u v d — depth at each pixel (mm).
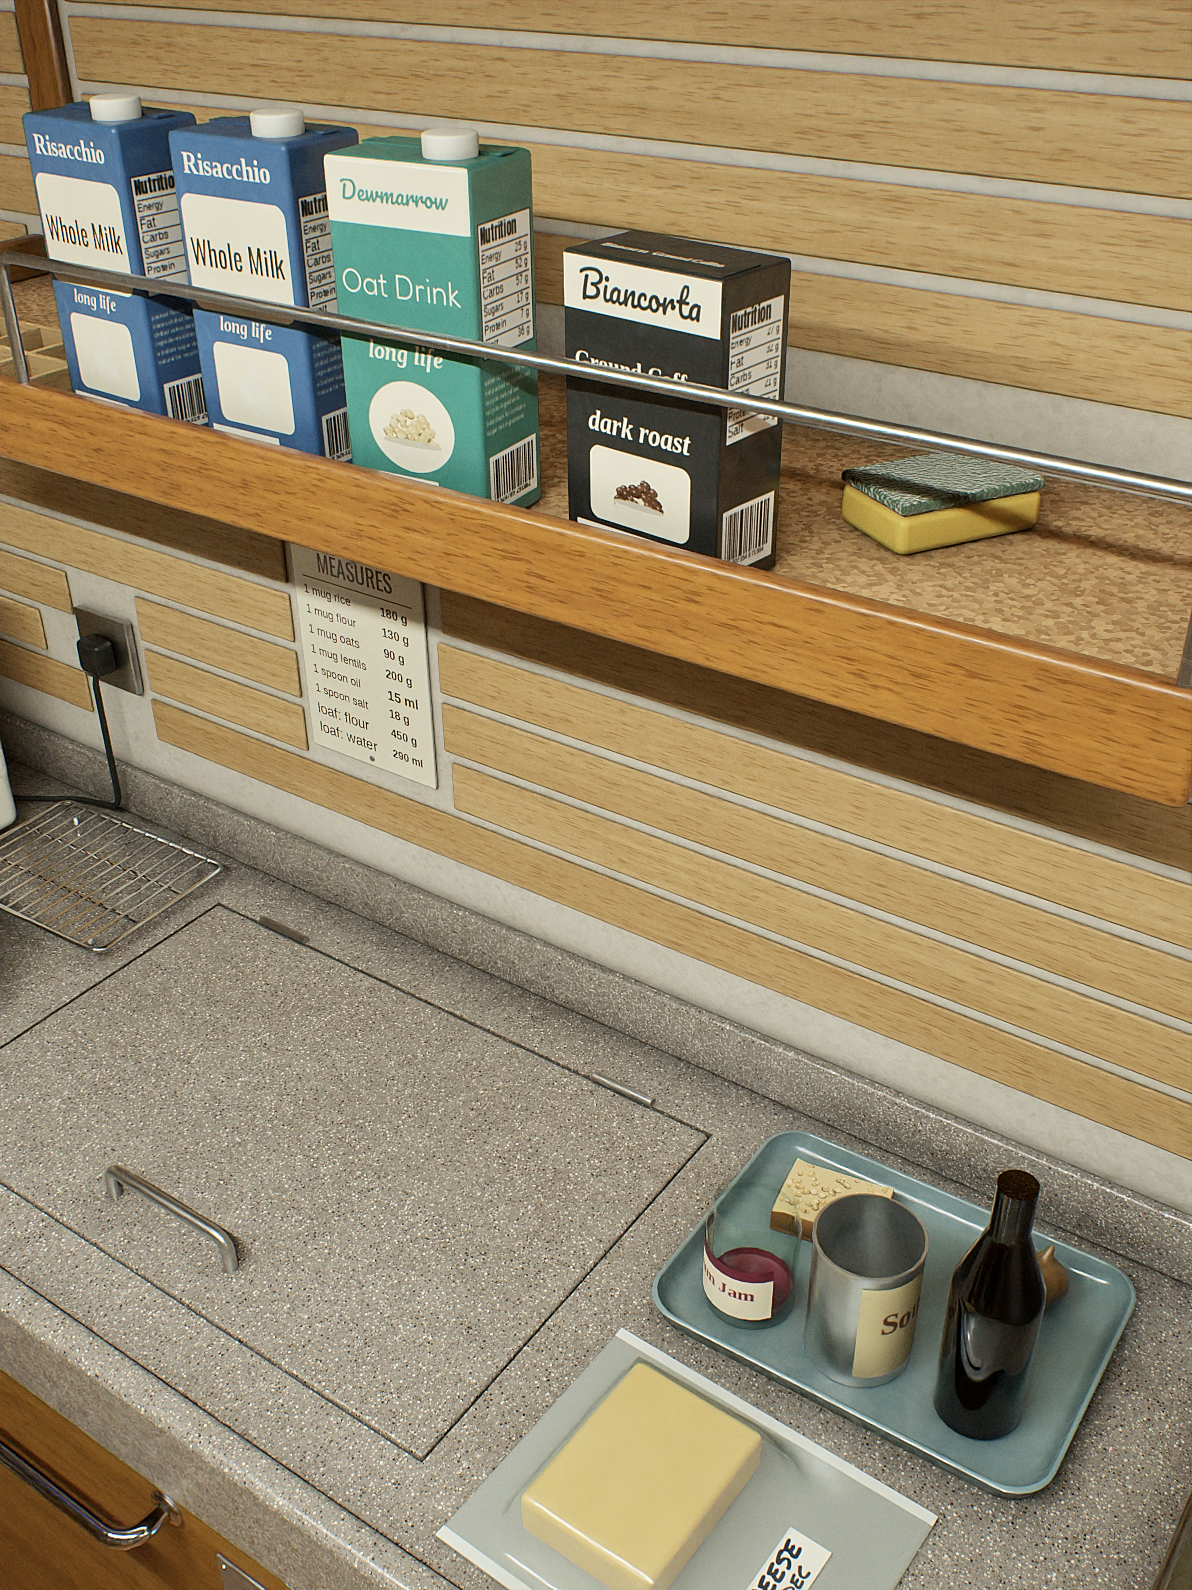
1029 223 878
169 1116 1305
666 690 1192
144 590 1524
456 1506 1000
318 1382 1080
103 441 973
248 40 1144
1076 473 623
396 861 1491
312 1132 1288
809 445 990
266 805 1574
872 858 1149
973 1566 962
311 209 857
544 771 1310
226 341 918
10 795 1650
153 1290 1151
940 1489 1007
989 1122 1203
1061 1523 986
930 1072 1216
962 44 856
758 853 1212
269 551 1389
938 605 787
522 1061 1360
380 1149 1271
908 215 917
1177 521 879
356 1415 1059
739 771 1186
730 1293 1093
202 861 1596
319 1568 974
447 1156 1264
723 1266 1084
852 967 1214
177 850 1614
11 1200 1227
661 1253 1177
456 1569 964
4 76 1318
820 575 819
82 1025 1405
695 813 1232
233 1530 1032
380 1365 1092
